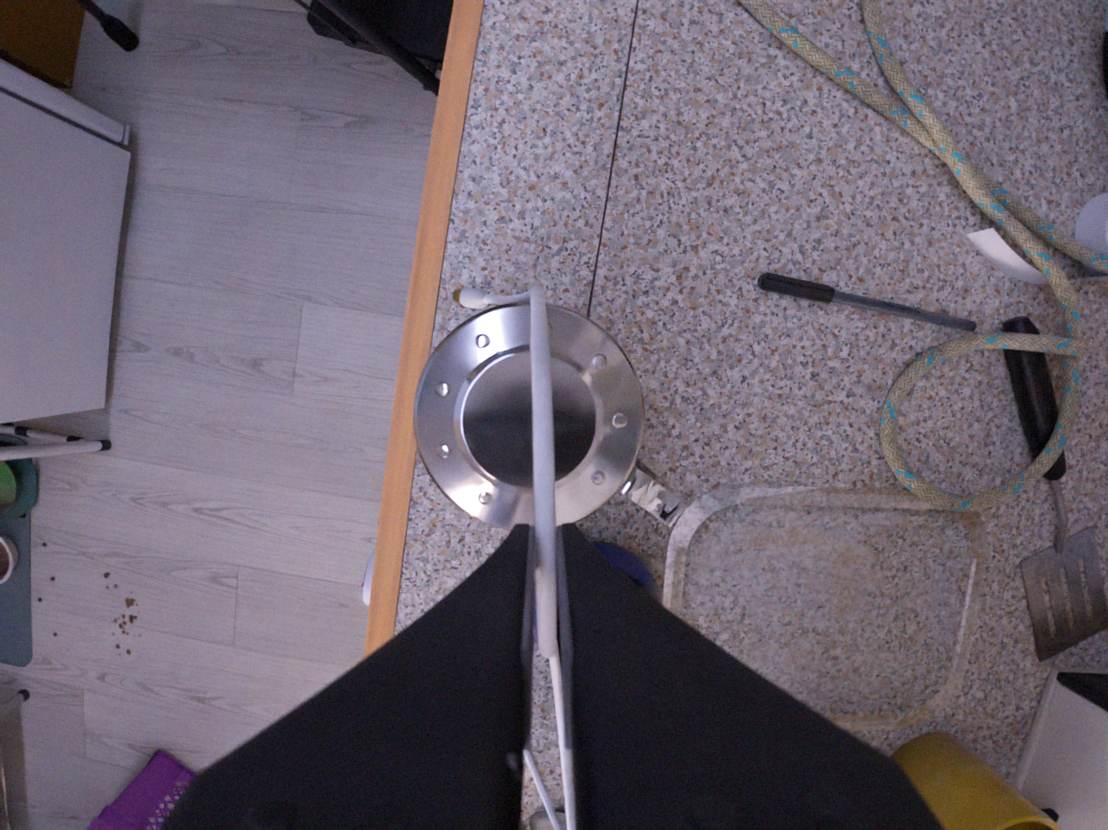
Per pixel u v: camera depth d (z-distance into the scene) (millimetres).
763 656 392
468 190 355
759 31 349
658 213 359
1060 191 364
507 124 351
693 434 375
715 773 60
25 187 914
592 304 364
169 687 1325
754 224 362
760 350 370
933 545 388
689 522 381
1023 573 390
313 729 68
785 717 69
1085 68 356
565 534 138
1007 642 398
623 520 379
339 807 56
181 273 1226
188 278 1227
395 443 379
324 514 1291
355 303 1244
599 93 351
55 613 1299
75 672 1316
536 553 140
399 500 380
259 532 1291
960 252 367
